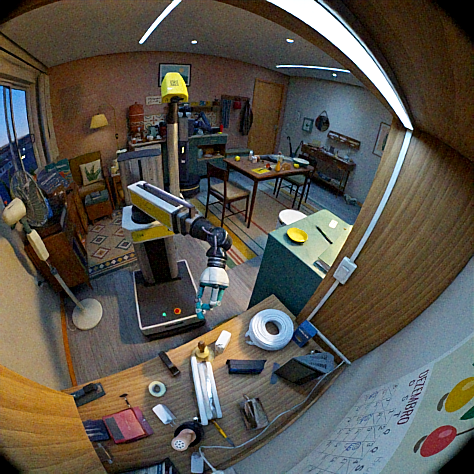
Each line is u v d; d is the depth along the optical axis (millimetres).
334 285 518
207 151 3644
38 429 52
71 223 1365
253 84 3343
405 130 236
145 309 1261
